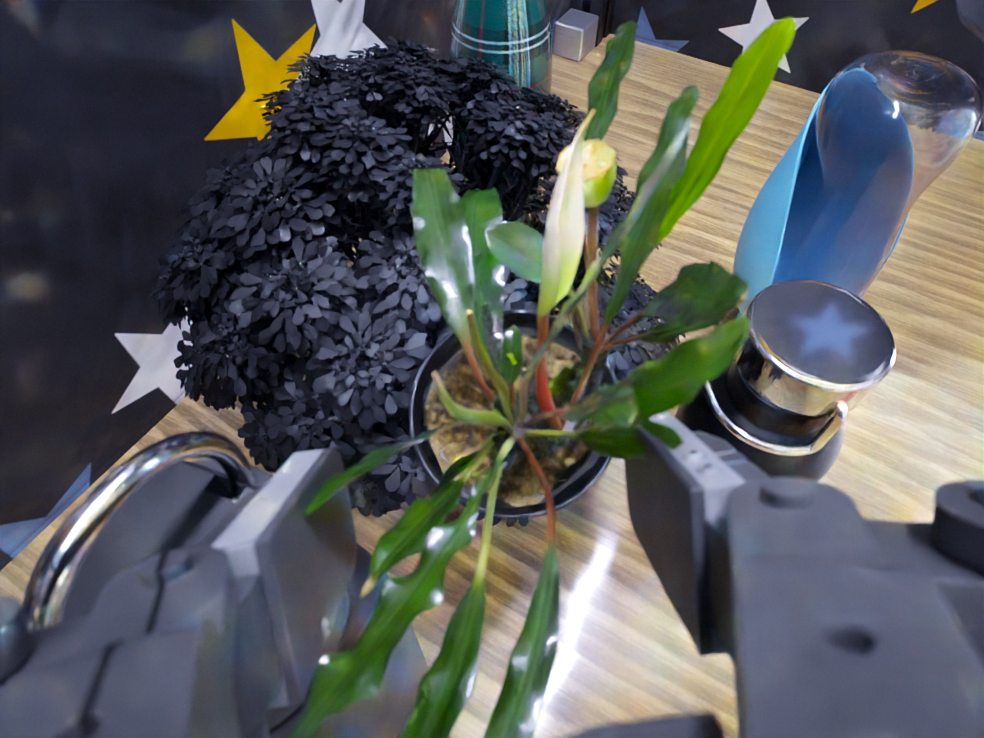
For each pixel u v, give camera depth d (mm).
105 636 55
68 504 395
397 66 271
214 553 68
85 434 383
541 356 98
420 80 258
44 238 311
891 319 491
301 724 80
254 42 368
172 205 367
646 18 715
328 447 258
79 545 89
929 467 416
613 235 75
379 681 81
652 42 730
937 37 589
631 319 129
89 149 312
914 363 466
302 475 93
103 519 91
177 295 254
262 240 233
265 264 235
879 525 67
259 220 248
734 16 666
